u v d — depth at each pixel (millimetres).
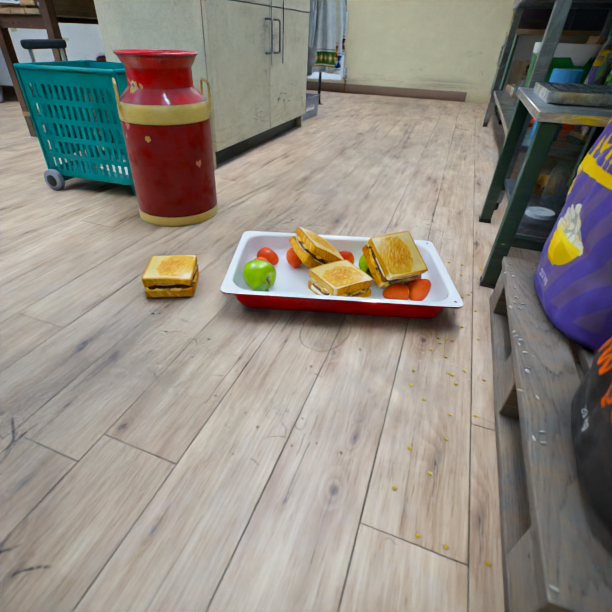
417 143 2361
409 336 837
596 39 2239
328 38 2909
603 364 432
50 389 688
